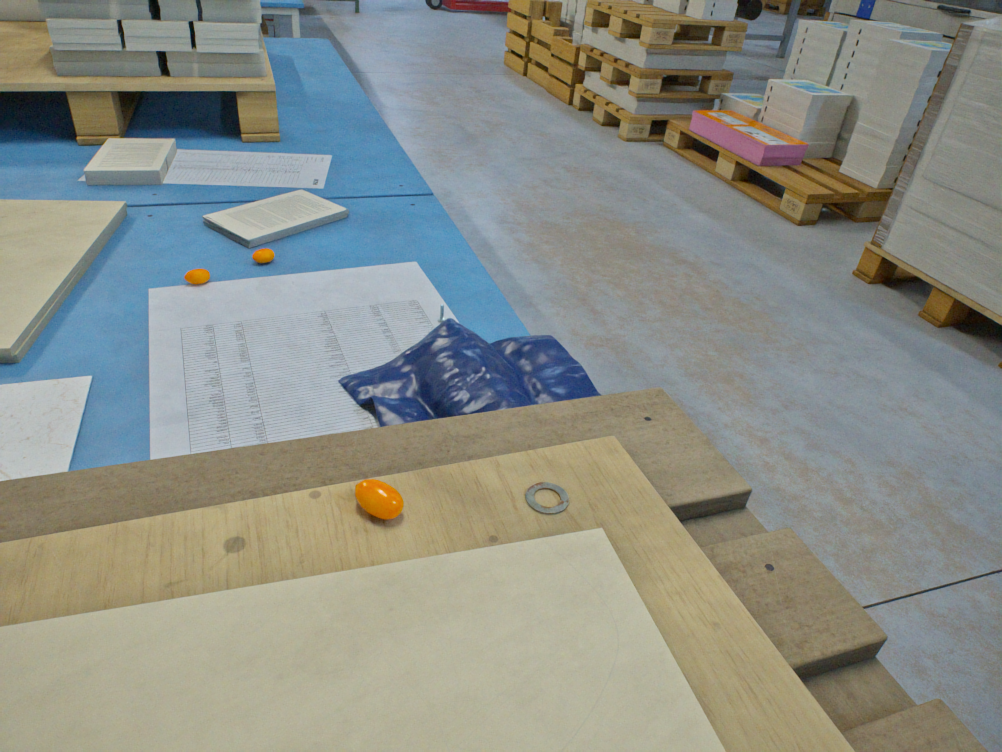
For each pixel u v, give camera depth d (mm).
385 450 550
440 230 1291
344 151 1644
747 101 3688
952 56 2155
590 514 492
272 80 1614
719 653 405
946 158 2221
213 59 1588
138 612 388
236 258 1133
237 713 344
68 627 376
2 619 388
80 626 377
